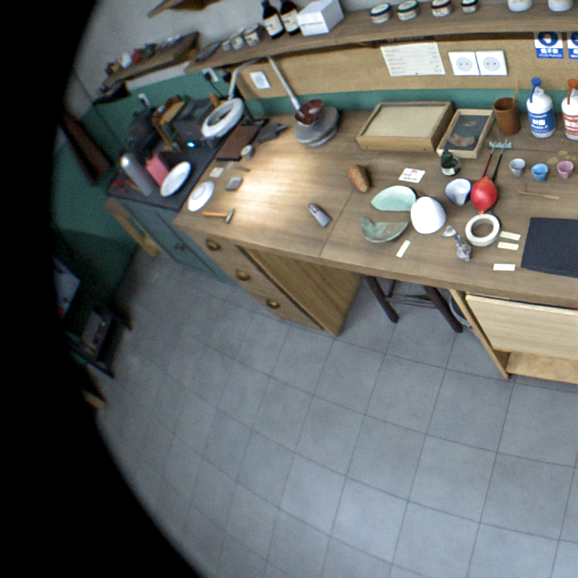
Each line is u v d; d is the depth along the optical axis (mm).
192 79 1537
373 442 1610
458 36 1216
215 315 2031
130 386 1711
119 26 1274
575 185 1216
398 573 1252
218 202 1342
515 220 1162
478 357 1834
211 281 2183
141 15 1226
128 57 1318
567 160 1275
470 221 1150
